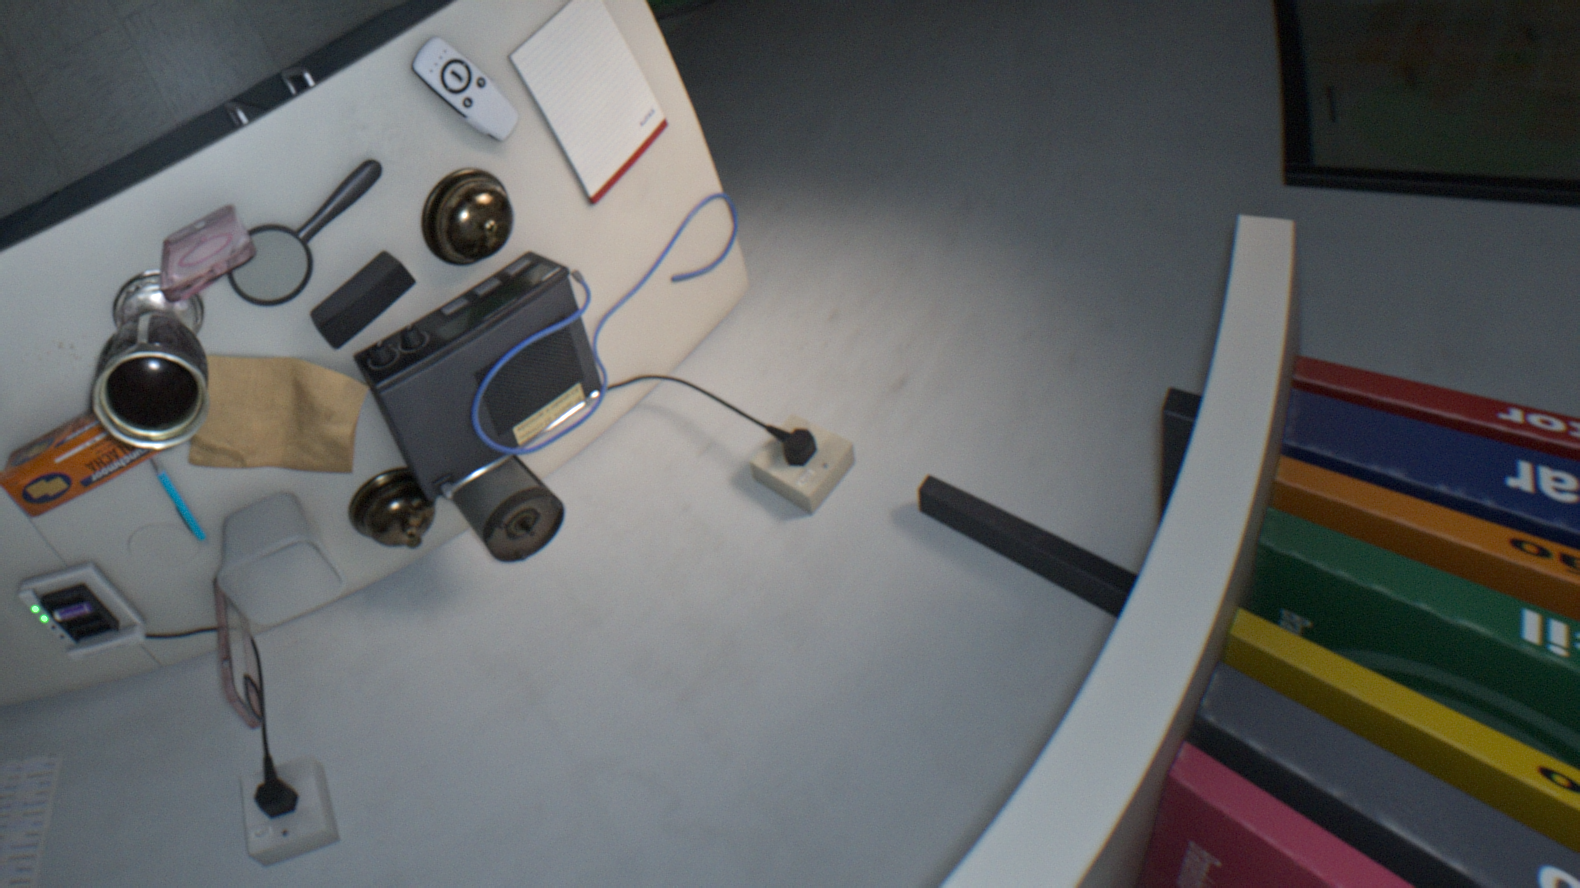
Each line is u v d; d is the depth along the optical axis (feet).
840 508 0.723
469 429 1.378
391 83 1.792
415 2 3.582
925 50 1.863
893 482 0.662
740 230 2.092
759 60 3.284
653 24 1.854
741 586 0.744
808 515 0.778
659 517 1.130
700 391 1.385
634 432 1.535
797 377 1.200
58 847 0.710
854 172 1.743
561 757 0.603
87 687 1.353
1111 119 0.715
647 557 1.025
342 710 1.019
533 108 1.791
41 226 2.460
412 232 1.717
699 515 1.036
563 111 1.767
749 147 2.582
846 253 1.448
